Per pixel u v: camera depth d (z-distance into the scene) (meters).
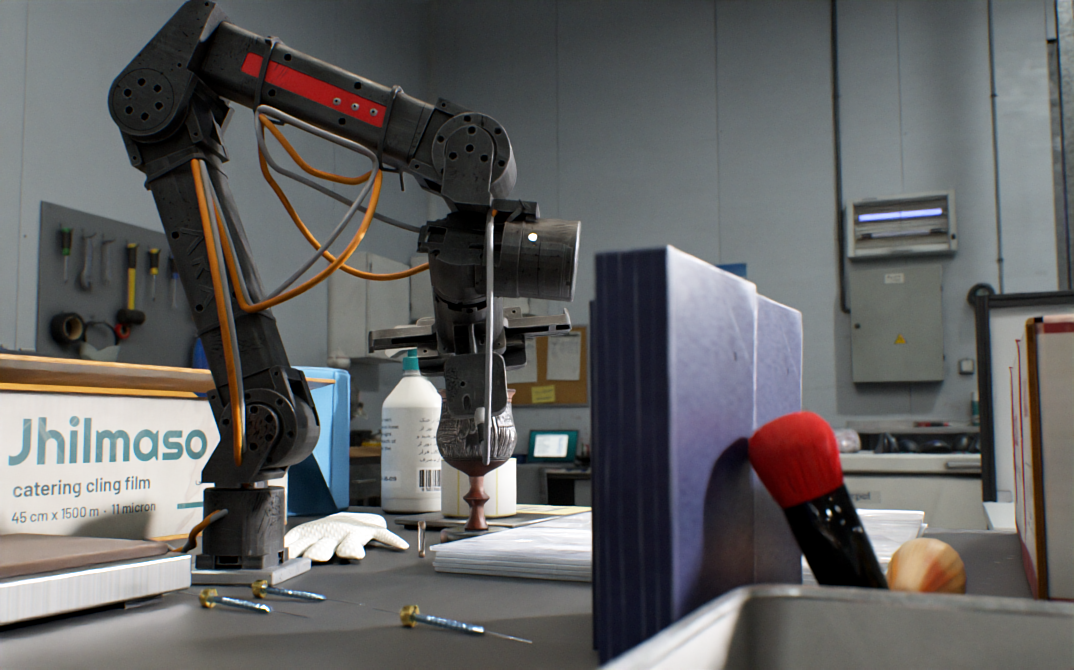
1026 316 2.962
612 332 0.356
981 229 5.030
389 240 5.774
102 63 3.721
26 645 0.497
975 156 5.065
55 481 0.873
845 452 3.502
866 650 0.348
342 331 5.081
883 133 5.248
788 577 0.513
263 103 0.736
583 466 5.452
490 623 0.550
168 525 0.989
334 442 1.317
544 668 0.444
